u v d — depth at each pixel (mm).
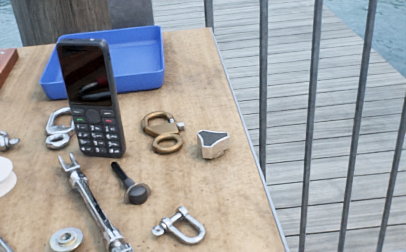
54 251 404
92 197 433
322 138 2133
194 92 632
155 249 395
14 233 428
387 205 1229
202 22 3614
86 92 477
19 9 1258
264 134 1092
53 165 515
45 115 615
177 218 413
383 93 2426
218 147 492
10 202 467
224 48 3134
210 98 613
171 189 461
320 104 2391
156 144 516
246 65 2873
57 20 1223
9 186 485
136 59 740
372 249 1555
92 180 485
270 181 1905
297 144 2109
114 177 486
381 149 2019
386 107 2307
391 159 1954
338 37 3112
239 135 532
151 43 791
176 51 760
